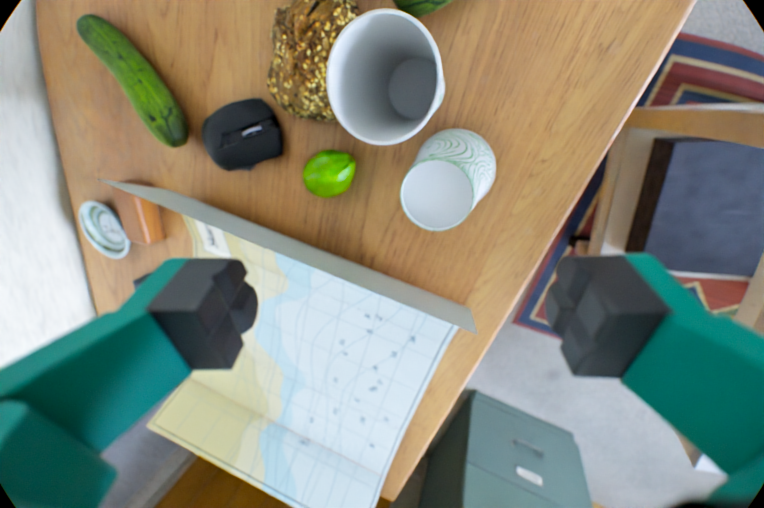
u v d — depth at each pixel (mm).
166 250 512
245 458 525
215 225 310
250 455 528
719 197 644
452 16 274
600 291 52
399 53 273
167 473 1325
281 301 477
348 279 288
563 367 1276
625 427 1301
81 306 647
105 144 459
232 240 440
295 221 412
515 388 1389
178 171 437
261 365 557
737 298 986
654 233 706
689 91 827
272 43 329
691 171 641
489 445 1232
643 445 1310
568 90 270
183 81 378
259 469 517
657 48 242
